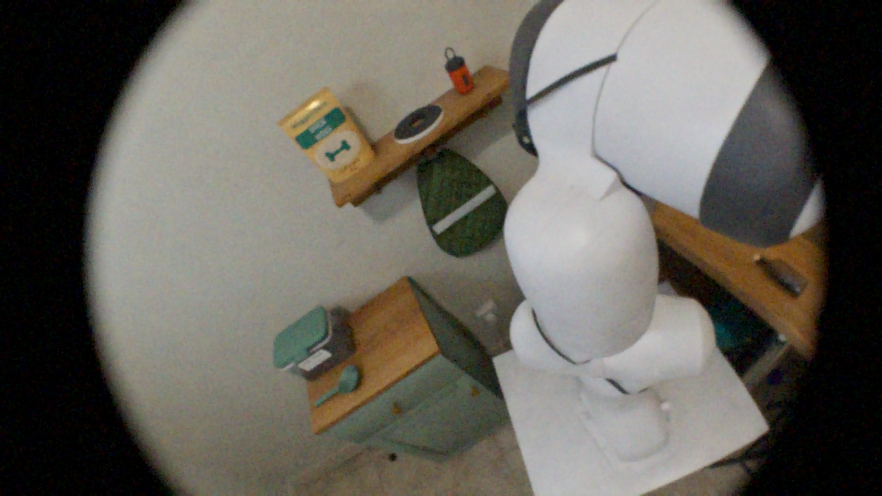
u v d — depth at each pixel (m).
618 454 0.548
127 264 0.654
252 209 0.719
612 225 0.177
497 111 0.824
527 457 0.659
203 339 0.863
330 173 0.676
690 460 0.528
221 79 0.549
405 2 0.599
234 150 0.632
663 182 0.150
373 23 0.600
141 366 0.819
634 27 0.138
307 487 1.611
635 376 0.370
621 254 0.179
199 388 0.960
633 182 0.174
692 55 0.119
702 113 0.119
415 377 0.830
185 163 0.603
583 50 0.159
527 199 0.207
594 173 0.181
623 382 0.424
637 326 0.253
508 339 1.518
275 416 1.197
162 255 0.684
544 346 0.379
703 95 0.117
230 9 0.487
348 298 0.995
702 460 0.519
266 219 0.747
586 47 0.157
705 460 0.516
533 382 0.748
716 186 0.124
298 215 0.775
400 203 0.871
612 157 0.170
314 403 0.861
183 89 0.528
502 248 1.145
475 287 1.214
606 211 0.179
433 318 0.992
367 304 0.999
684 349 0.334
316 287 0.922
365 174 0.668
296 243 0.816
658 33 0.129
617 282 0.191
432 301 1.162
